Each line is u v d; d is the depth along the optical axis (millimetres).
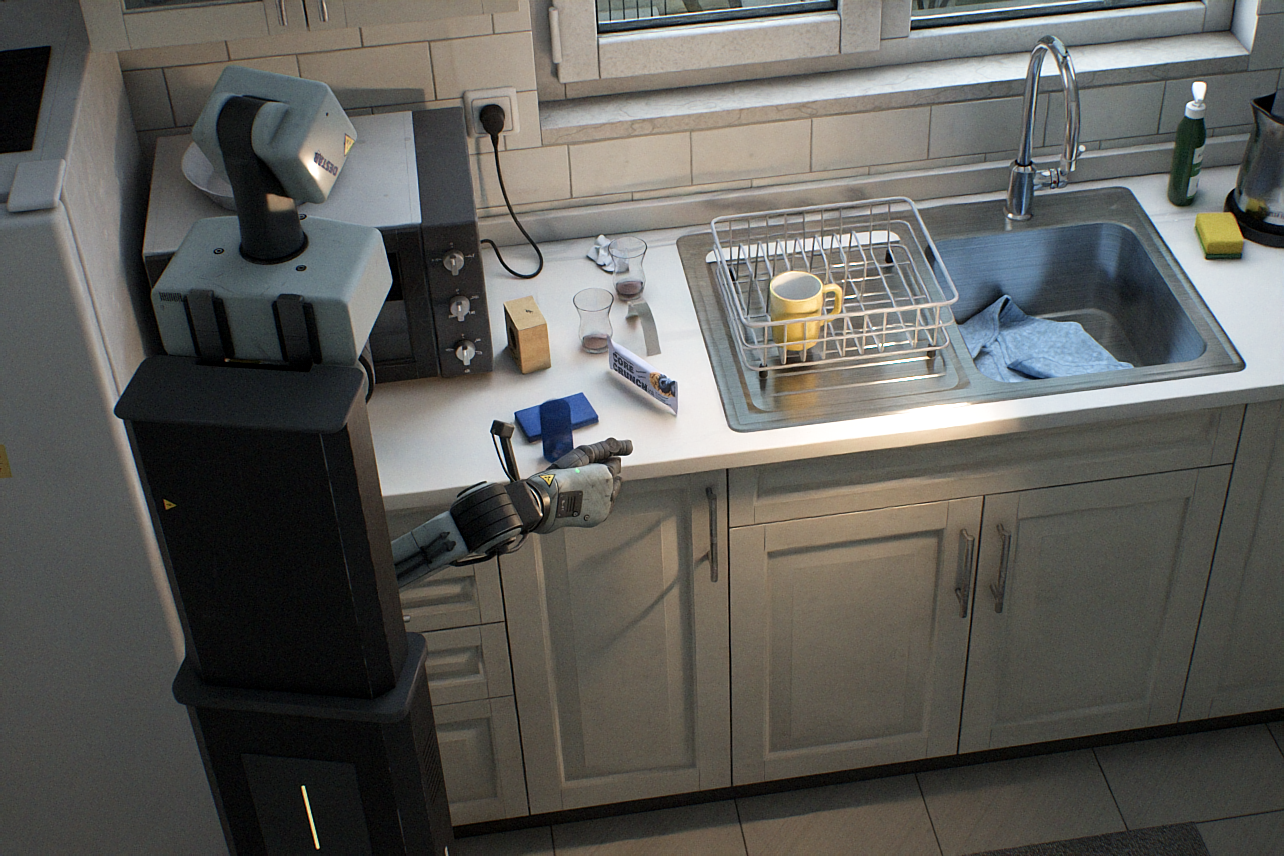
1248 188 2938
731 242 2901
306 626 1871
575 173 2983
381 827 2043
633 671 2904
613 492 2308
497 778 3018
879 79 3010
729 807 3237
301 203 2602
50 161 2238
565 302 2894
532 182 2981
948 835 3174
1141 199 3070
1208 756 3291
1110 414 2658
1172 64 3026
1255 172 2916
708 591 2816
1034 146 3087
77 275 2239
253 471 1741
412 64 2817
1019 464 2757
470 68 2836
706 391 2704
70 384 2325
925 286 2891
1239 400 2679
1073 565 2906
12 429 2355
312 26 2411
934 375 2720
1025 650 3017
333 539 1784
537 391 2718
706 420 2651
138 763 2777
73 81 2422
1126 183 3111
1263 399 2685
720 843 3177
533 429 2626
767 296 2797
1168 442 2777
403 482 2567
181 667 1975
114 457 2408
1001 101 3021
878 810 3221
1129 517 2861
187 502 1781
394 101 2852
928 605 2922
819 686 2994
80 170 2328
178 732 2748
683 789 3104
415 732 1976
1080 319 3100
